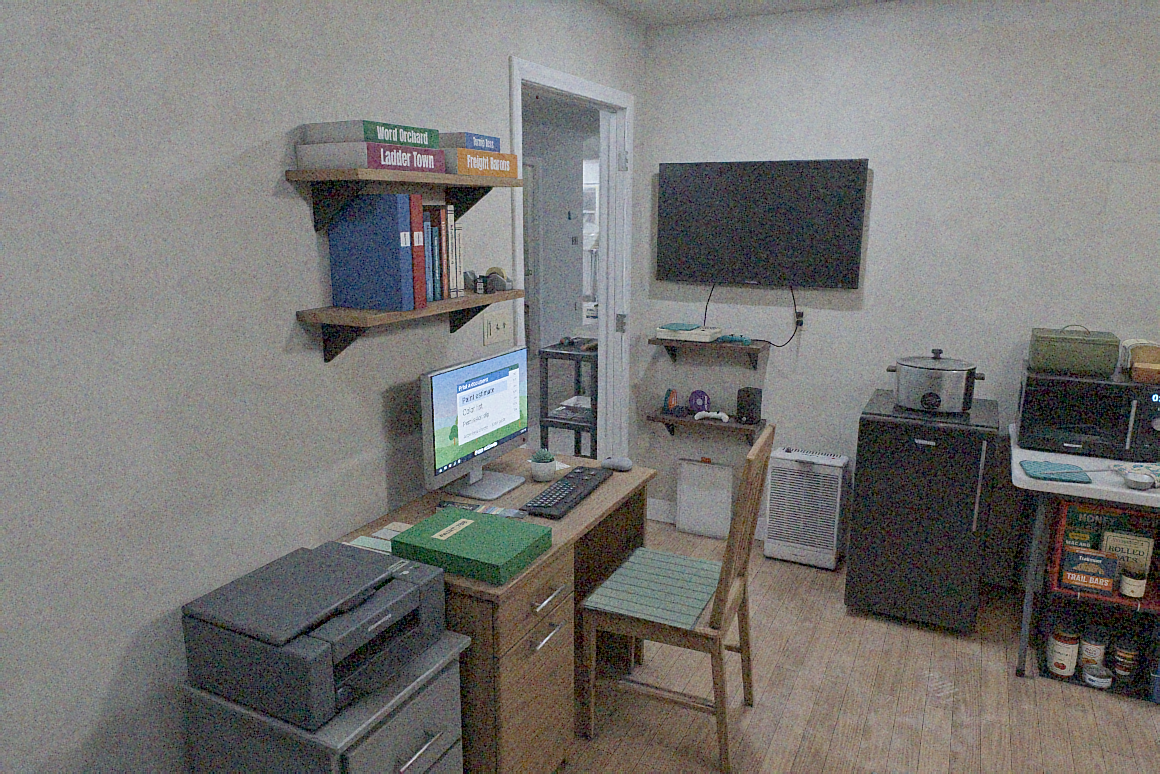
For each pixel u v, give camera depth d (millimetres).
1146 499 2471
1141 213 2971
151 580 1676
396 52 2186
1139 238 2989
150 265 1601
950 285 3313
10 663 1437
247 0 1741
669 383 3980
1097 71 2946
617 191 3657
